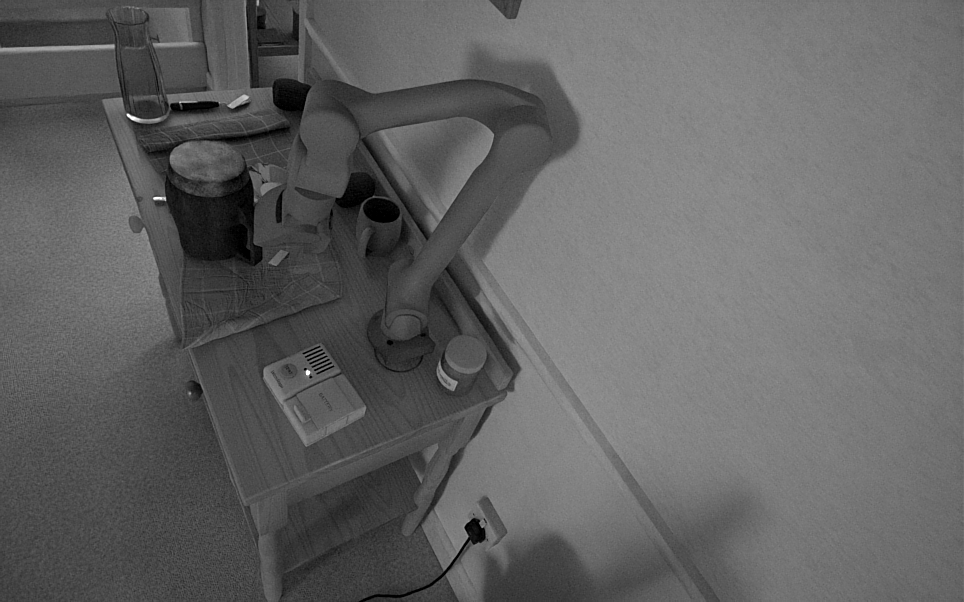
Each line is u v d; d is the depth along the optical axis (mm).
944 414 471
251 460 826
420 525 1628
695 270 638
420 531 1618
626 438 810
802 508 604
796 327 557
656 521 787
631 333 747
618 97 663
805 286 539
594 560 961
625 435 810
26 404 1554
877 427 518
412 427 922
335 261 1085
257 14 2407
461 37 885
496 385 1001
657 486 783
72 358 1662
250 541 1492
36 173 2026
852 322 512
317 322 996
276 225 852
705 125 581
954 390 460
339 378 905
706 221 609
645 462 790
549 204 815
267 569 1189
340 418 861
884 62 441
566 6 692
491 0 775
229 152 937
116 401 1620
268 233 857
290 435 862
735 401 639
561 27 708
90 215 1977
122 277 1863
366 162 1215
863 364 514
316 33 1312
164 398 1660
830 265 515
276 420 871
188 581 1404
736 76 541
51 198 1978
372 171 1201
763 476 635
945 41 408
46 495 1437
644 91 631
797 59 493
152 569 1400
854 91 463
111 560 1389
